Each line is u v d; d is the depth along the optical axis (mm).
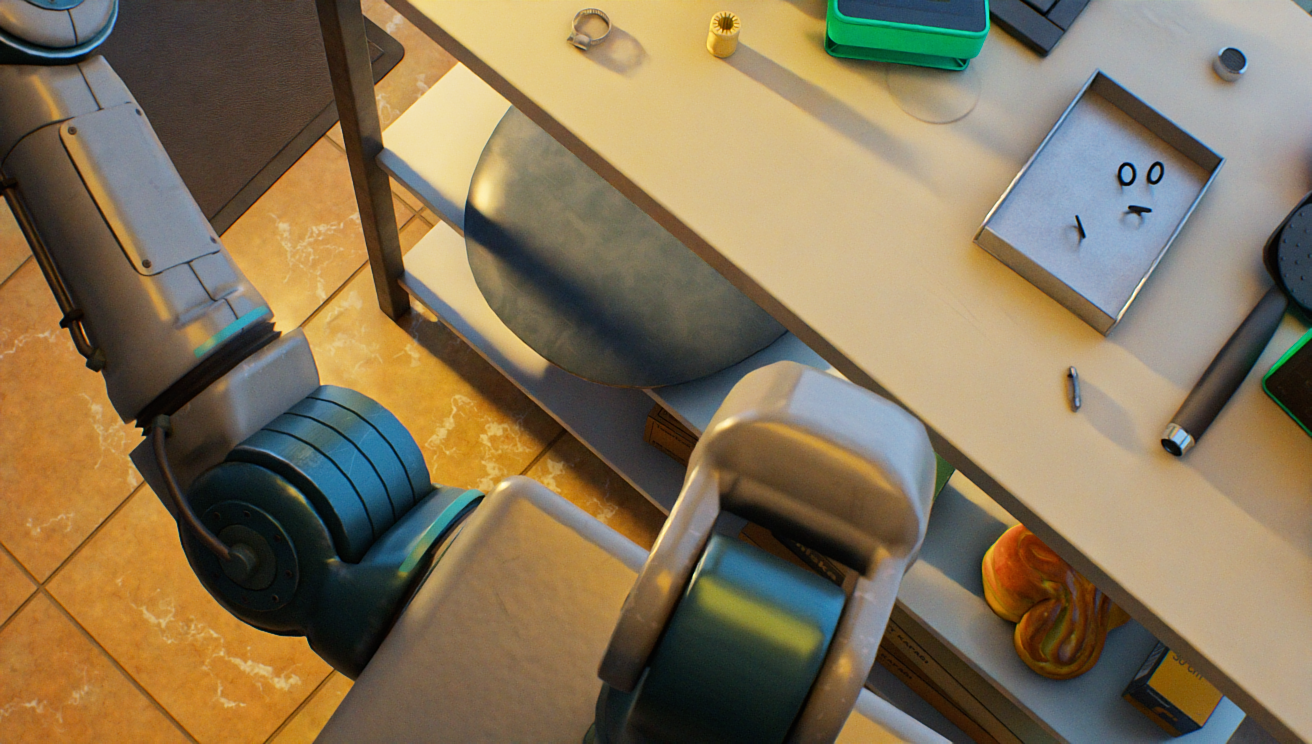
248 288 789
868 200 1216
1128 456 1162
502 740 695
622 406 1975
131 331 755
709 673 413
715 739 421
